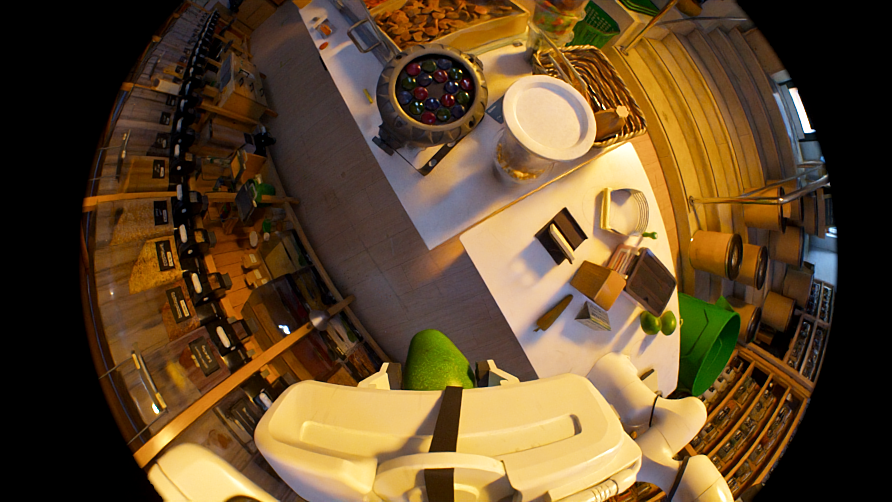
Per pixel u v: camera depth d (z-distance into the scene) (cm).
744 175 54.1
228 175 84.3
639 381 38.9
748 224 57.5
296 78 115.9
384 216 133.8
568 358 54.3
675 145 92.1
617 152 43.7
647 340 52.0
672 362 53.1
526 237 49.4
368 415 8.9
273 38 101.3
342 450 6.4
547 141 20.4
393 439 7.7
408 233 134.8
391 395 10.8
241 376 44.6
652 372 50.8
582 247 48.9
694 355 66.4
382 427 8.2
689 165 93.0
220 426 36.1
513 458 6.4
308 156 129.2
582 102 18.4
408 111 24.7
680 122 84.7
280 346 70.1
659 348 52.3
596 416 7.8
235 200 73.7
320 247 140.5
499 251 50.4
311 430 7.0
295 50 108.5
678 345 51.7
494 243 50.2
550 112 19.7
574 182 46.3
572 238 48.3
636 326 51.4
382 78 21.0
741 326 61.9
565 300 50.0
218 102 63.2
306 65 113.2
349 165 129.2
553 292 51.2
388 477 5.2
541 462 5.9
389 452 6.9
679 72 61.7
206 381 35.4
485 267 51.2
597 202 46.6
